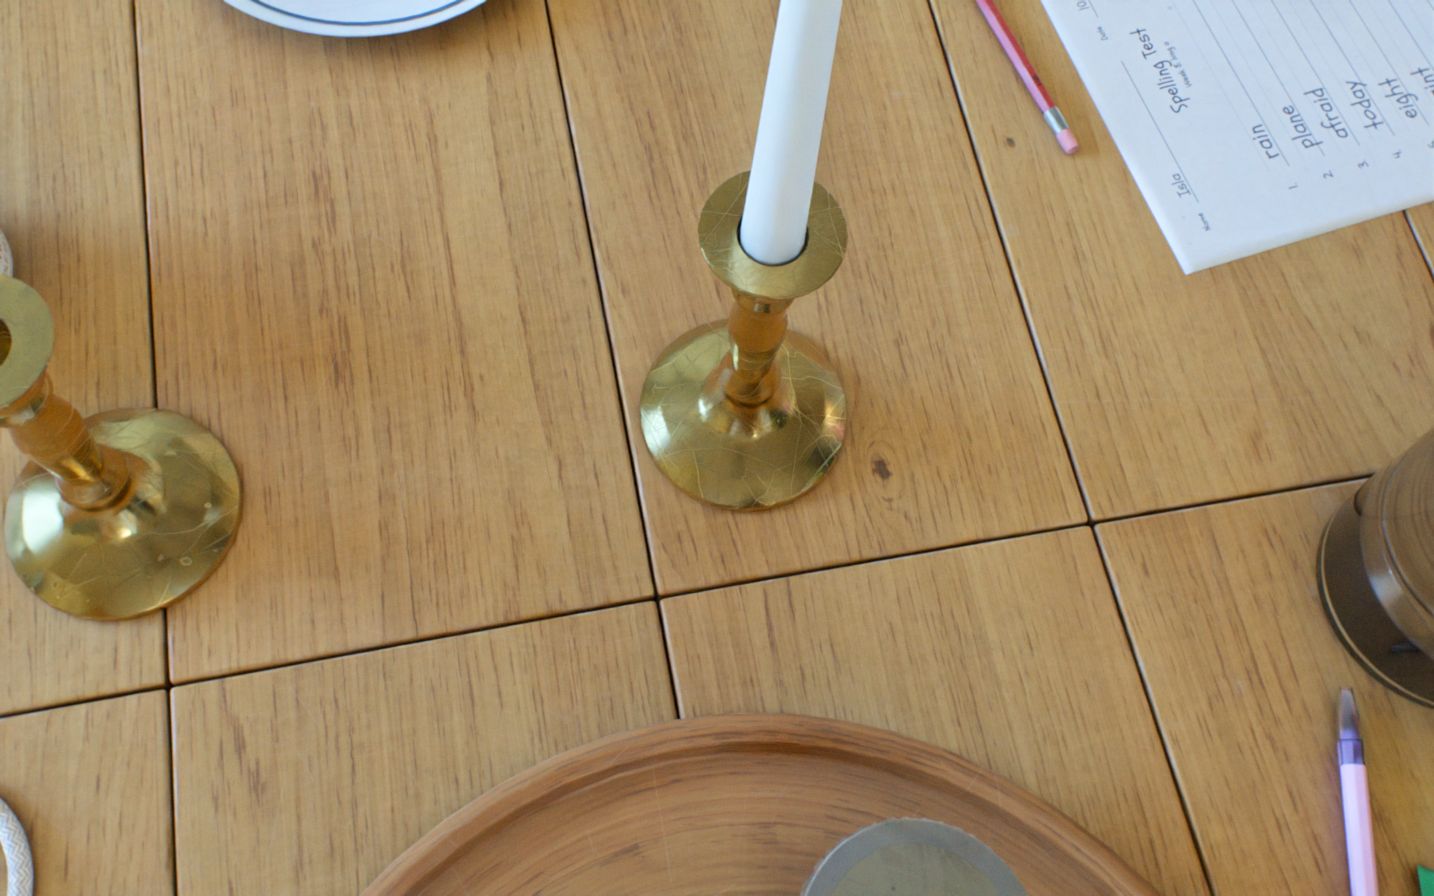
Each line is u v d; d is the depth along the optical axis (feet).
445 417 2.003
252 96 2.199
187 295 2.058
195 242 2.093
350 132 2.183
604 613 1.902
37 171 2.126
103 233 2.091
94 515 1.827
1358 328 2.137
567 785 1.671
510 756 1.821
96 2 2.252
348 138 2.179
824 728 1.698
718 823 1.686
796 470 1.964
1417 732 1.897
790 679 1.879
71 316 2.036
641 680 1.868
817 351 2.057
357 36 2.254
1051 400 2.075
